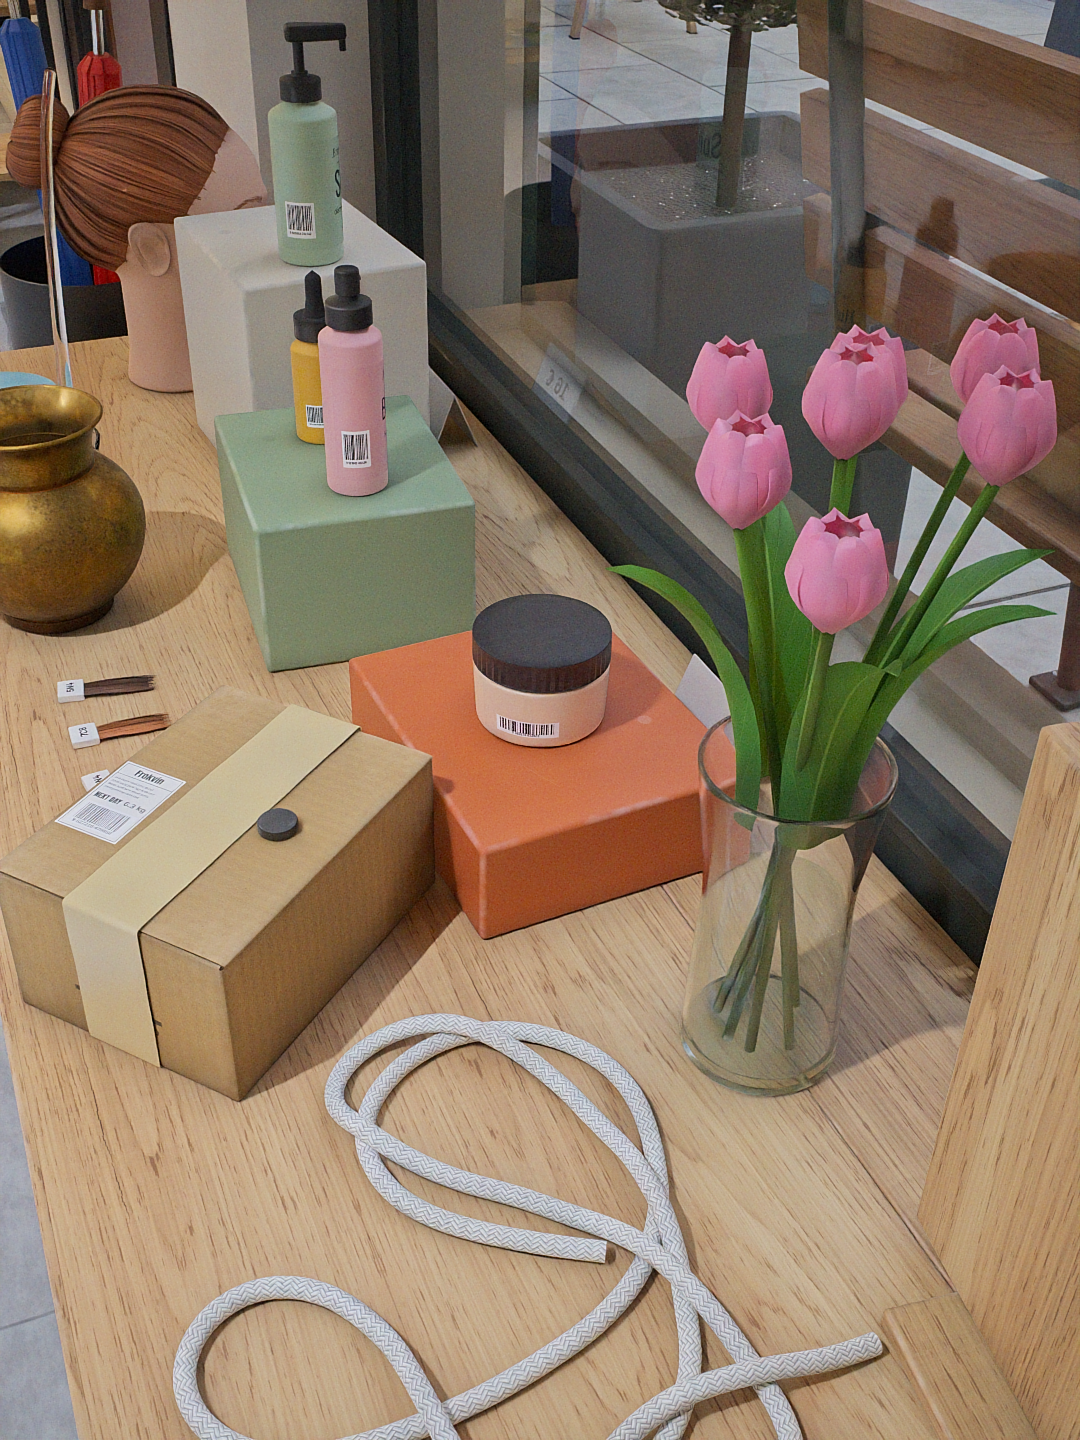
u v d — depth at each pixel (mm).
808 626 737
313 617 1114
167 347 1517
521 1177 767
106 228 1416
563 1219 738
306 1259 726
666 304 1678
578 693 924
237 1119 794
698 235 1647
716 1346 693
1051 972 585
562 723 932
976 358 669
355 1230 740
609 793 908
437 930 911
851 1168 775
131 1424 658
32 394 1153
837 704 658
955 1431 650
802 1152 783
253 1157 774
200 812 838
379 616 1131
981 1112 656
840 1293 716
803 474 1884
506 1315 704
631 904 933
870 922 924
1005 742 1127
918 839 929
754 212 1681
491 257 1780
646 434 1581
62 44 2860
